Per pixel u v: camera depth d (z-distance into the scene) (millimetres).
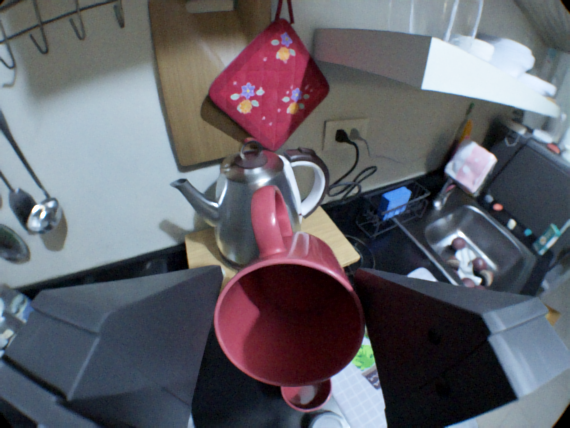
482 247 729
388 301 79
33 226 251
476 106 620
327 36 285
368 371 362
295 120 390
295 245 135
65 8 145
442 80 187
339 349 117
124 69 238
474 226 758
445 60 170
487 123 735
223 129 351
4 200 233
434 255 576
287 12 274
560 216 504
